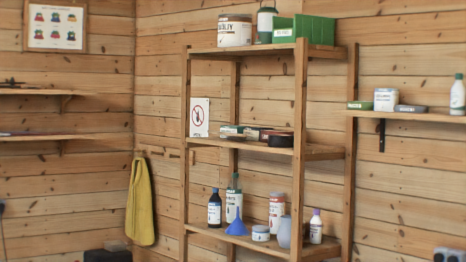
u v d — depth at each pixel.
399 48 2.752
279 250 2.880
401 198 2.761
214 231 3.246
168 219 4.122
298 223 2.767
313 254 2.890
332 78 3.050
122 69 4.340
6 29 3.942
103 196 4.315
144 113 4.308
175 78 4.028
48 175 4.078
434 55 2.617
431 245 2.645
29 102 3.975
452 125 2.560
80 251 4.238
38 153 4.030
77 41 4.127
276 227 3.204
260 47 2.922
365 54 2.895
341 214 3.024
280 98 3.322
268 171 3.402
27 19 3.910
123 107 4.362
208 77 3.774
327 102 3.080
